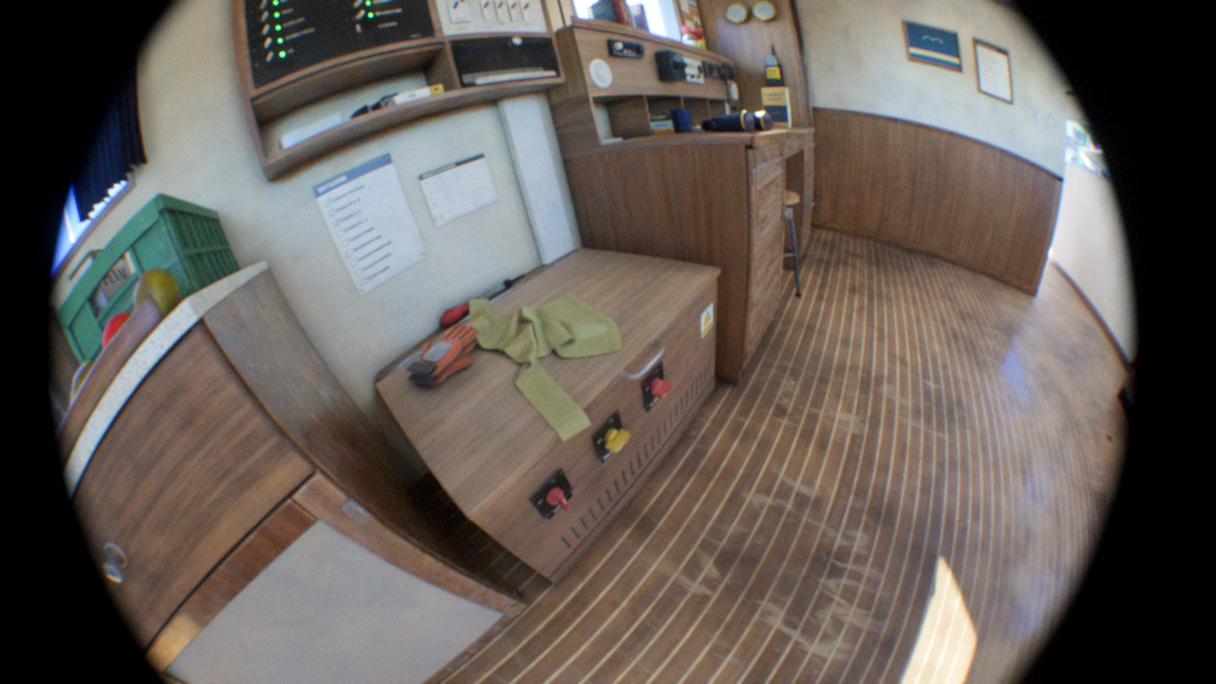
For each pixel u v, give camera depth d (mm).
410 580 334
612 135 1124
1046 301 714
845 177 1687
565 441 530
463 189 782
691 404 952
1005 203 785
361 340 694
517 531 500
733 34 1248
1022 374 573
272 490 186
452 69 508
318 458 242
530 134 841
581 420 507
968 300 1034
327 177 510
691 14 1200
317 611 221
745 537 663
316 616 219
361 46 342
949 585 314
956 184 1057
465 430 526
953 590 296
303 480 213
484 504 410
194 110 177
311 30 246
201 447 127
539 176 919
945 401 712
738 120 727
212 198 307
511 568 715
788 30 1031
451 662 430
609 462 667
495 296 943
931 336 957
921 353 912
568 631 563
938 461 582
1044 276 867
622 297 778
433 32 428
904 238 1579
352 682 250
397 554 308
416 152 650
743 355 983
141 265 110
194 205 208
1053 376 437
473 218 839
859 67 1108
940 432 644
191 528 106
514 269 1000
